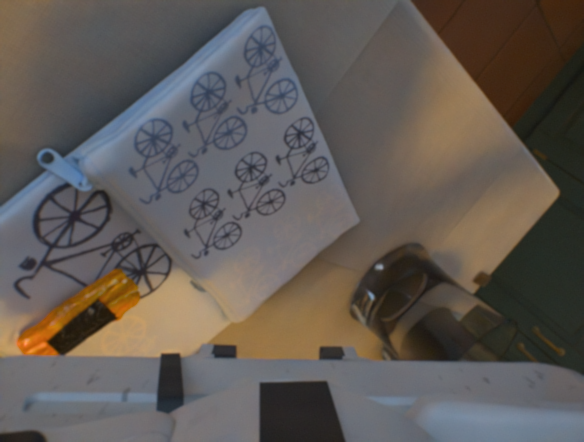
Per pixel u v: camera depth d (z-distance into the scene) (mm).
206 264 350
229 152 310
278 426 103
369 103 376
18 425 162
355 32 332
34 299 296
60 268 297
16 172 262
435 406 157
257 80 290
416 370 215
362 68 353
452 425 156
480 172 522
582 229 1977
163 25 261
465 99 439
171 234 316
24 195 264
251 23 267
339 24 322
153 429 109
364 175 420
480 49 1805
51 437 120
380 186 441
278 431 101
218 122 292
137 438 107
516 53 1936
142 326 357
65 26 237
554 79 2176
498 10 1742
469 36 1734
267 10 289
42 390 188
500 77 1966
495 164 530
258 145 318
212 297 387
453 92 424
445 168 481
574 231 1988
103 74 258
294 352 516
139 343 364
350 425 107
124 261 323
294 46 312
